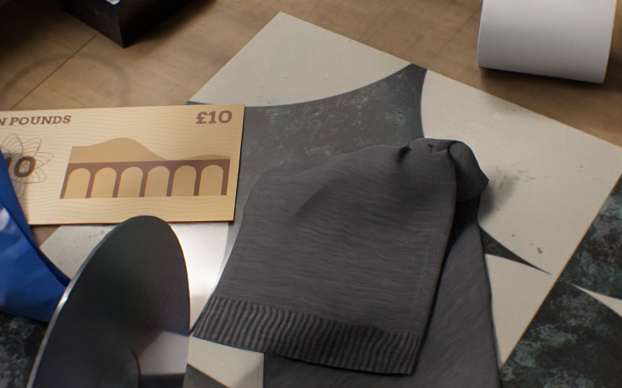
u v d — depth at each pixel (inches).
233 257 16.42
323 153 17.87
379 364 14.77
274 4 20.64
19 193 17.63
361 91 18.82
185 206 17.17
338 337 15.19
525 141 17.77
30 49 20.23
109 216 17.14
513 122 18.08
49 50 20.17
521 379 14.74
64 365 10.54
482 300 15.58
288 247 16.27
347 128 18.22
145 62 19.74
